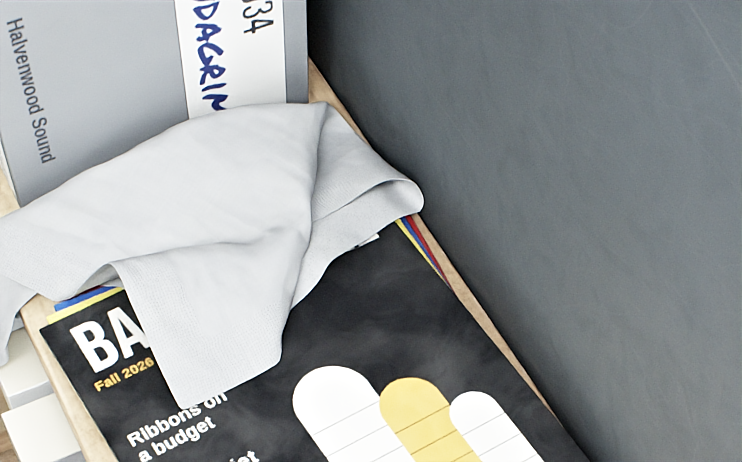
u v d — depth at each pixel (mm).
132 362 741
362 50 815
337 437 722
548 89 622
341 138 851
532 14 606
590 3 558
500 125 683
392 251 790
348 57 841
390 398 736
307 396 735
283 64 820
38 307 781
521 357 780
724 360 575
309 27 885
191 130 796
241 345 738
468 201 760
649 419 662
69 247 783
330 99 879
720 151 515
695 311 581
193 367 730
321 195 806
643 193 581
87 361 739
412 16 728
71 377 734
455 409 735
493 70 665
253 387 736
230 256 751
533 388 768
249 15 774
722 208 530
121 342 747
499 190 716
